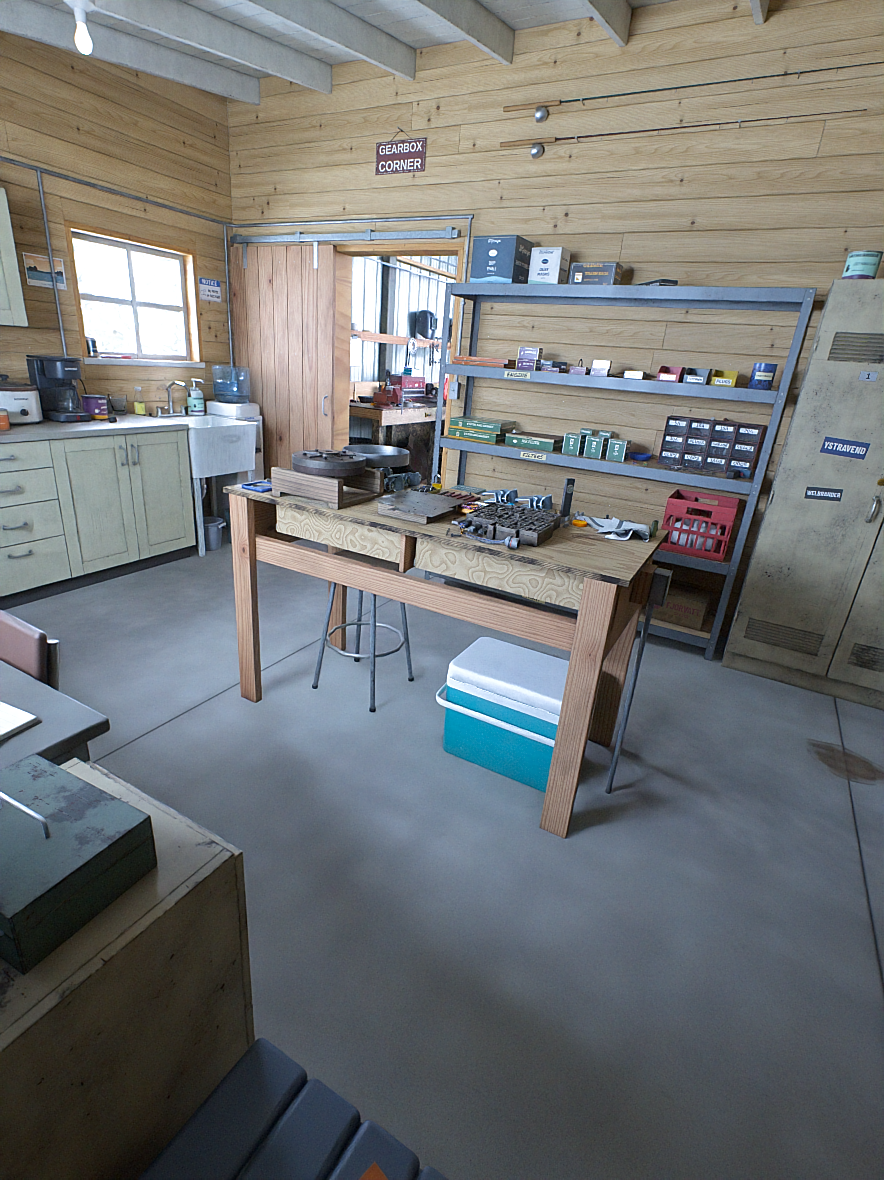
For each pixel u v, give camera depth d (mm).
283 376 4447
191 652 2829
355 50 2965
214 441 3909
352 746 2246
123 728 2245
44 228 3291
